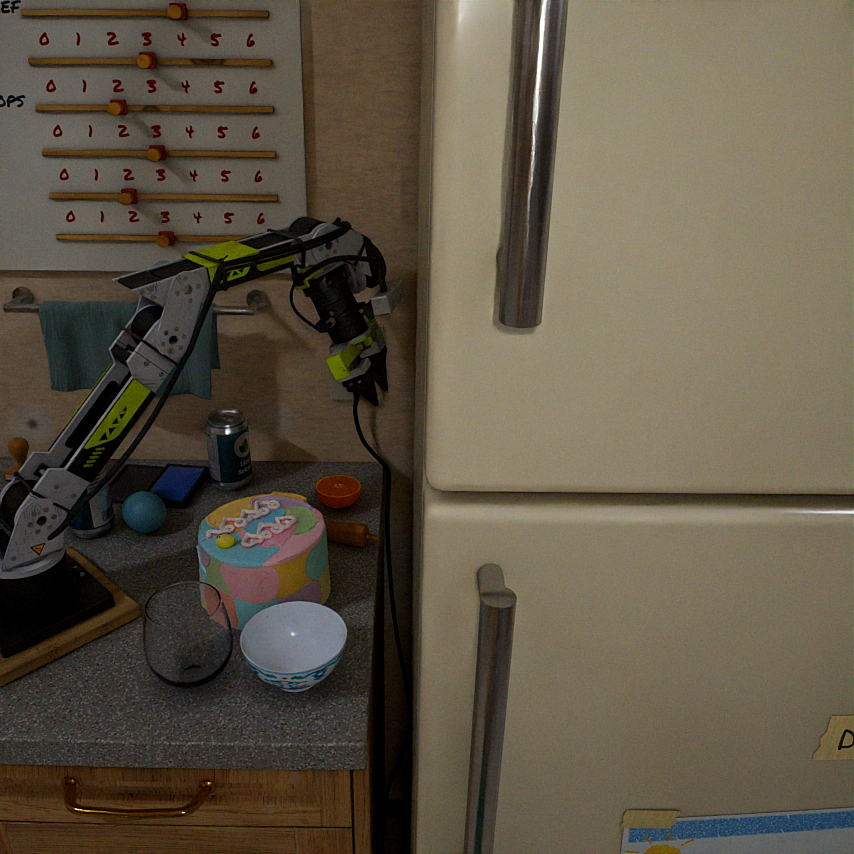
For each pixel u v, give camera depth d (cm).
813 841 68.0
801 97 41.8
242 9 109.7
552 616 56.6
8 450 129.5
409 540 150.0
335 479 129.8
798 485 52.3
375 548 118.6
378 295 111.6
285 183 120.2
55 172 118.7
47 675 93.8
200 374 126.8
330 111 117.1
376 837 123.0
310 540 102.0
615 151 42.9
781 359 48.4
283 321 131.0
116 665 95.7
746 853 68.4
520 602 56.0
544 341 47.6
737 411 49.9
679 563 54.8
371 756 100.1
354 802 96.0
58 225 122.1
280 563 98.7
